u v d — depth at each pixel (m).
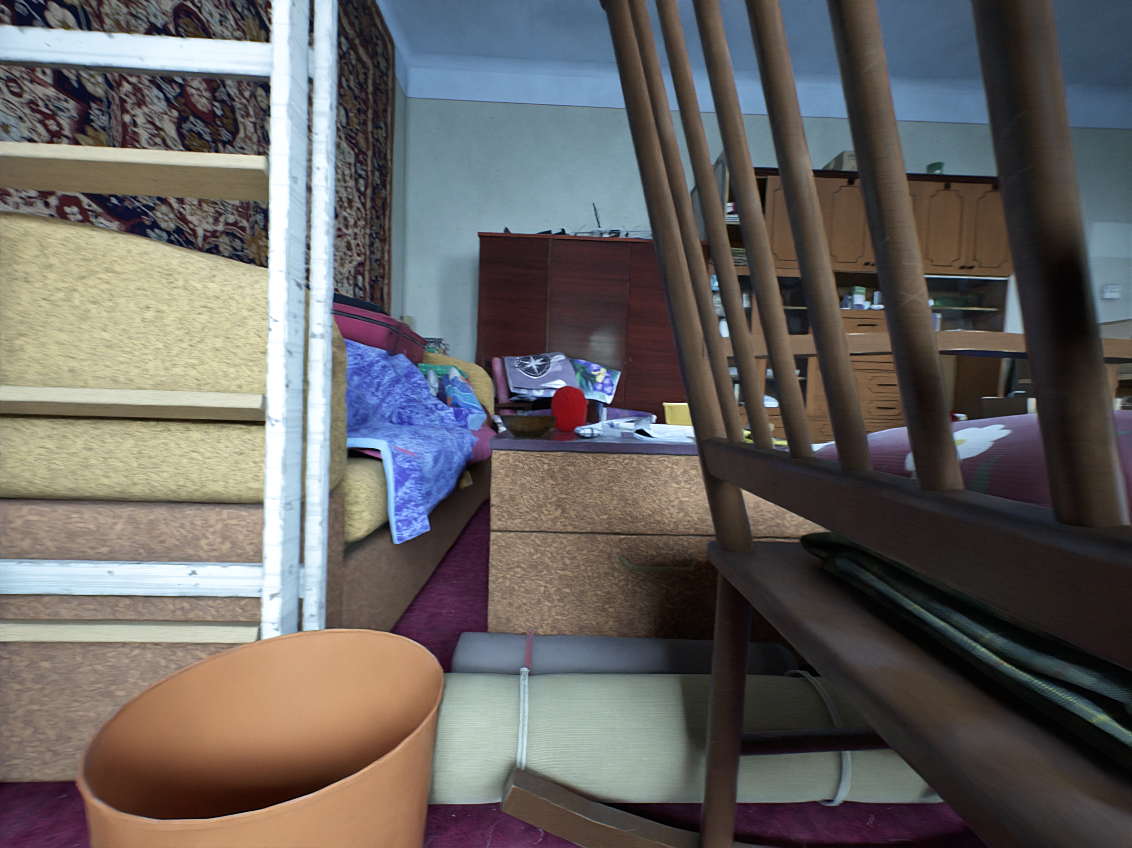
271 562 0.587
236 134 1.864
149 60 0.620
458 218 3.964
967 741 0.234
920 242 3.627
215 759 0.489
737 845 0.594
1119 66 3.794
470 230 3.971
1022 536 0.167
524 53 3.806
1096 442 0.149
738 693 0.531
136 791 0.418
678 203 0.447
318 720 0.545
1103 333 2.414
